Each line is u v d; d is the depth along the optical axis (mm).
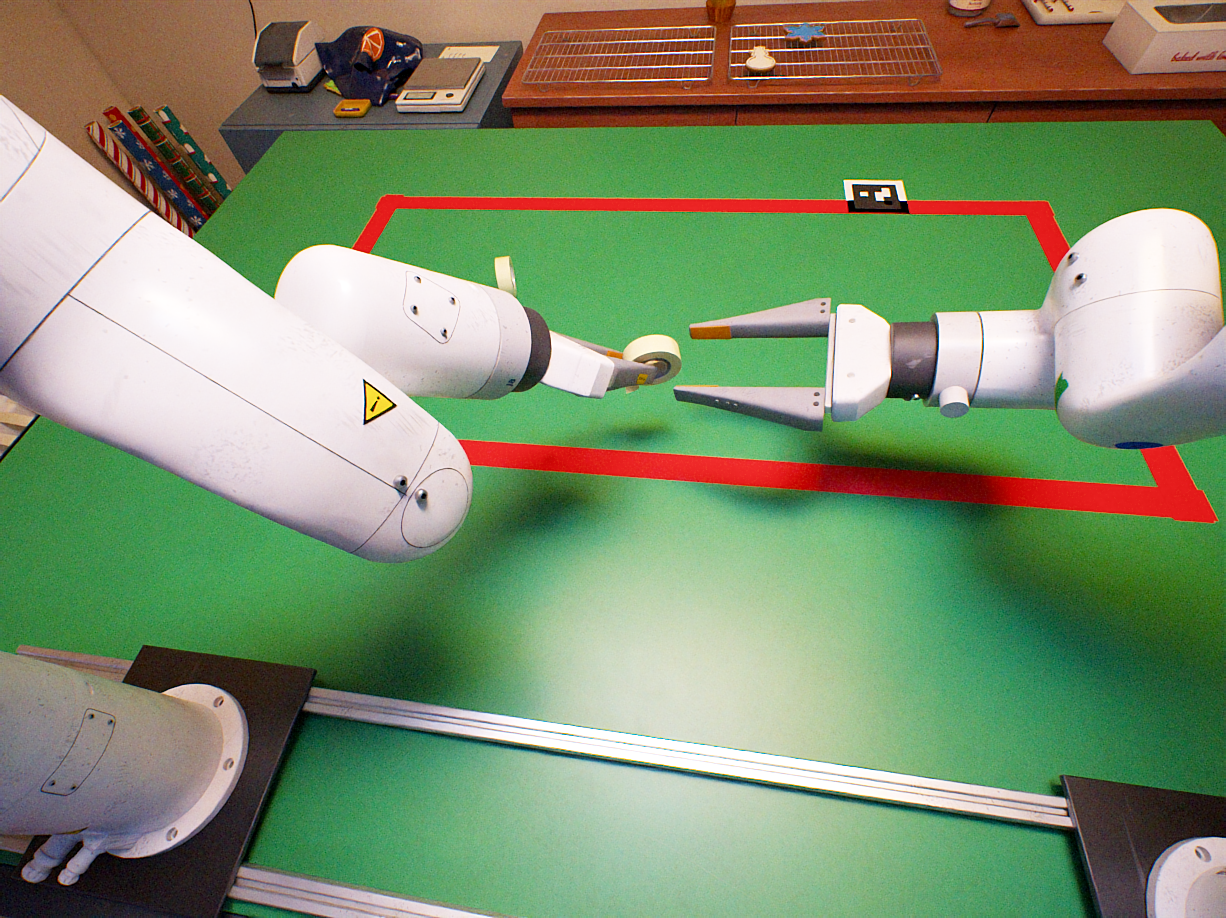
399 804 461
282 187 1021
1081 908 392
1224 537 528
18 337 176
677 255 823
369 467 235
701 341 723
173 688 493
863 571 538
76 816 358
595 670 507
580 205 913
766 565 549
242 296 208
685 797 448
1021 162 881
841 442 621
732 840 430
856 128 974
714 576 547
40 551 627
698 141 993
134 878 425
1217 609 493
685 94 1127
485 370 340
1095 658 480
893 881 409
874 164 910
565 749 456
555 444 651
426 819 454
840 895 407
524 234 882
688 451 631
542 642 525
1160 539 532
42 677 336
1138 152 871
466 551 584
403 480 248
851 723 467
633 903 414
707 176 930
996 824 422
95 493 666
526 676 509
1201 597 500
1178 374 272
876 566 540
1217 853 375
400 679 517
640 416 664
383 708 488
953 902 399
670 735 473
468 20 1483
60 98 1633
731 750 446
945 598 518
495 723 471
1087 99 1030
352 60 1449
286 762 486
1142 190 819
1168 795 402
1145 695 461
